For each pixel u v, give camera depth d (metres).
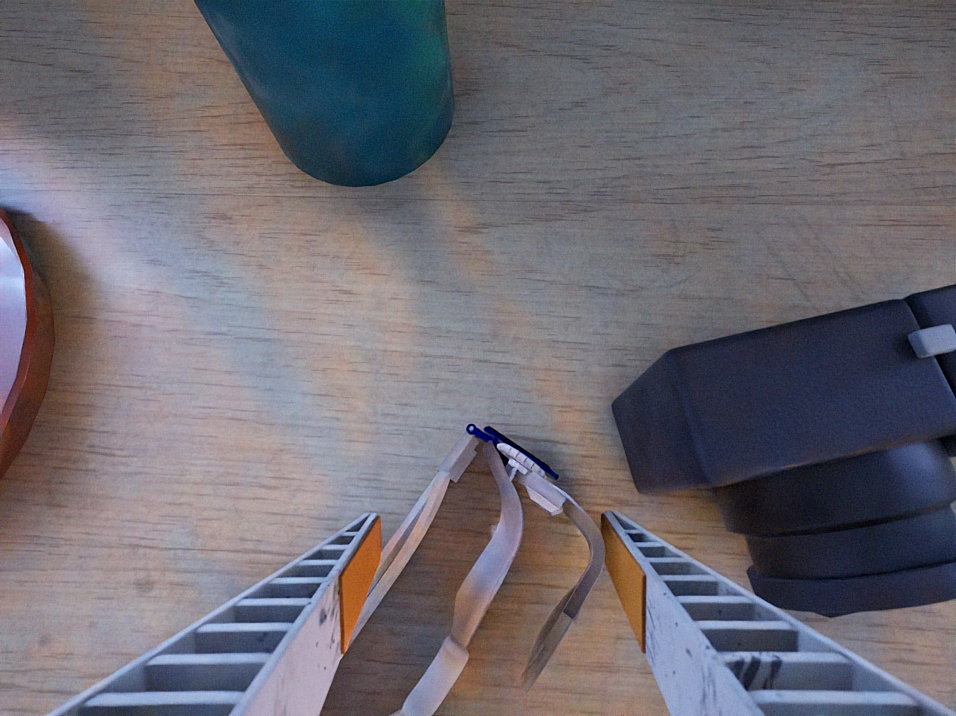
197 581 0.175
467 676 0.164
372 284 0.203
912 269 0.197
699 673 0.091
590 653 0.165
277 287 0.204
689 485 0.129
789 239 0.202
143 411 0.192
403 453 0.185
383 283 0.203
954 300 0.125
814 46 0.227
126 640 0.171
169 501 0.183
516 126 0.221
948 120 0.214
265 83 0.169
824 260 0.199
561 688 0.163
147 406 0.193
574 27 0.235
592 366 0.191
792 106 0.219
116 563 0.178
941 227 0.201
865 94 0.219
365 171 0.207
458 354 0.194
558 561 0.173
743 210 0.207
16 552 0.180
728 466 0.116
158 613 0.173
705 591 0.117
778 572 0.135
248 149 0.223
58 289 0.207
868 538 0.121
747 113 0.219
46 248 0.213
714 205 0.208
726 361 0.123
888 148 0.212
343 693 0.164
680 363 0.124
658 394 0.135
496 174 0.215
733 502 0.141
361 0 0.144
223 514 0.181
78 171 0.222
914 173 0.208
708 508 0.176
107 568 0.177
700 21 0.233
